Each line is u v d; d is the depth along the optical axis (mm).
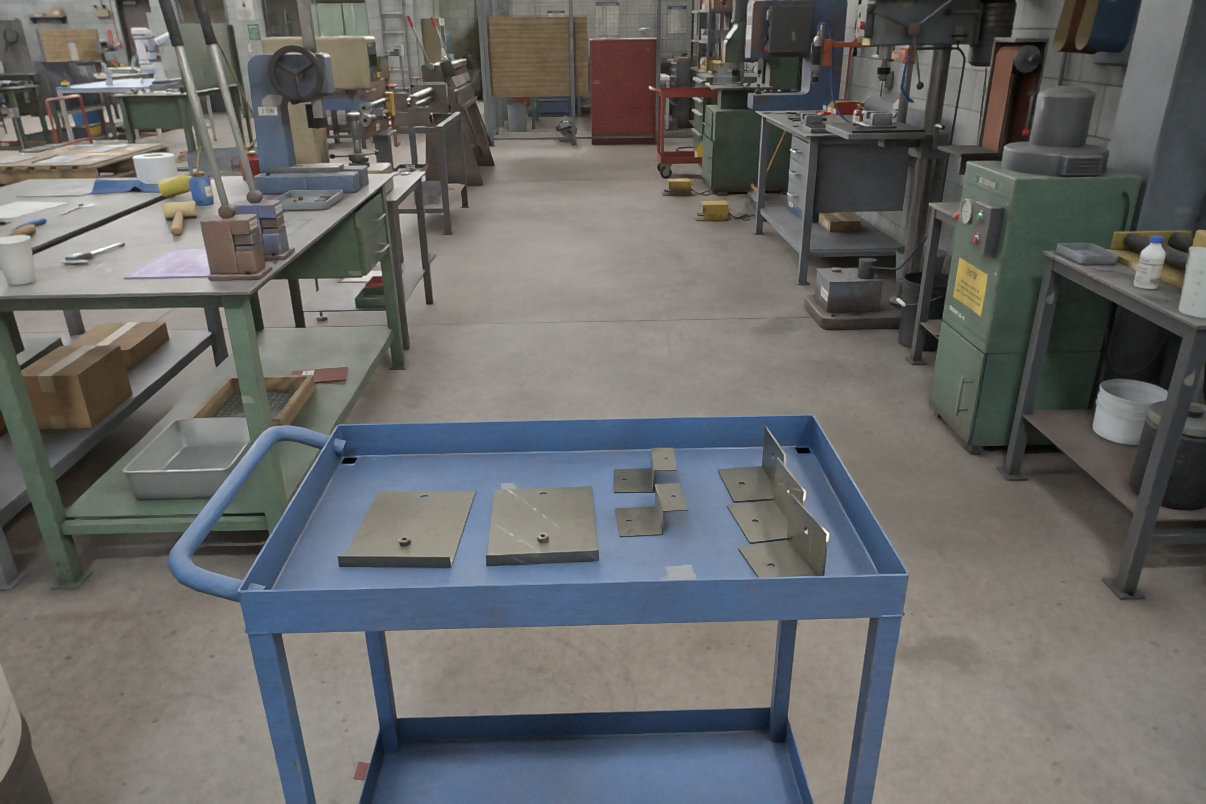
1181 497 2295
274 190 3281
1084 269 2498
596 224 6843
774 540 1192
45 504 2350
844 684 2058
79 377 2898
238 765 1853
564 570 1134
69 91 10340
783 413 3490
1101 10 3152
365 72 3791
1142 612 2294
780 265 5621
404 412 3542
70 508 2469
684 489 1328
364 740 1914
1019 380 3012
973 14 3941
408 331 4486
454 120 6896
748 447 1454
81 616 2331
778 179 7946
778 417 1433
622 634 2236
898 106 4936
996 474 3001
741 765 1637
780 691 1640
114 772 1839
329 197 3149
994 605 2329
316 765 1850
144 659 2169
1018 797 1753
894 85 5770
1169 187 2884
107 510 2456
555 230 6659
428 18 16071
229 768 1845
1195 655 2137
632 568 1137
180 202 2866
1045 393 3035
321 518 1262
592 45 10924
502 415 3504
